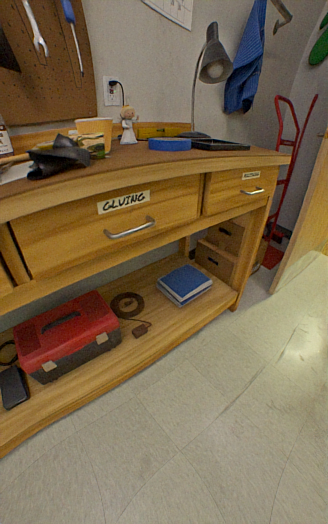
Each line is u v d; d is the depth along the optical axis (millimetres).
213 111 1023
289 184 1725
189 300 1045
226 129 1157
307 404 755
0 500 546
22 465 588
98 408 770
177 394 839
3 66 442
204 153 455
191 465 604
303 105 1329
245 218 1209
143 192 388
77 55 536
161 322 957
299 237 1049
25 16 459
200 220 571
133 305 1036
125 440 671
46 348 629
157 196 414
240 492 550
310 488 566
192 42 741
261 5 775
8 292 306
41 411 598
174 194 440
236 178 551
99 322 733
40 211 283
